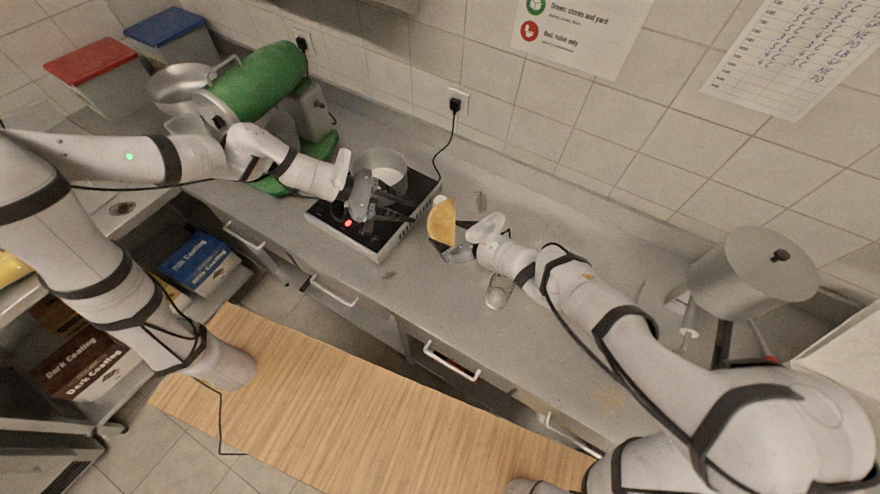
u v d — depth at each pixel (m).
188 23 1.477
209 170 0.544
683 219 1.087
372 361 1.832
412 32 1.086
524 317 1.041
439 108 1.265
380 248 1.073
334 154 1.370
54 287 0.432
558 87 0.977
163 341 0.598
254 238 1.314
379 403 0.898
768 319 1.063
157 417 1.663
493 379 1.048
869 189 0.783
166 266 1.642
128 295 0.500
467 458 0.841
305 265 1.208
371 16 1.120
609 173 1.101
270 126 1.252
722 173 0.922
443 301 1.059
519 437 0.868
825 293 1.004
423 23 1.044
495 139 1.238
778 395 0.237
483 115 1.186
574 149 1.101
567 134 1.074
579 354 0.988
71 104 1.431
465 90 1.147
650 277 1.126
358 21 1.161
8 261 0.992
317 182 0.666
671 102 0.858
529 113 1.088
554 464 0.840
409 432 0.866
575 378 0.953
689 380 0.276
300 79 1.140
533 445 0.860
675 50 0.776
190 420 0.864
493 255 0.641
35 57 1.288
